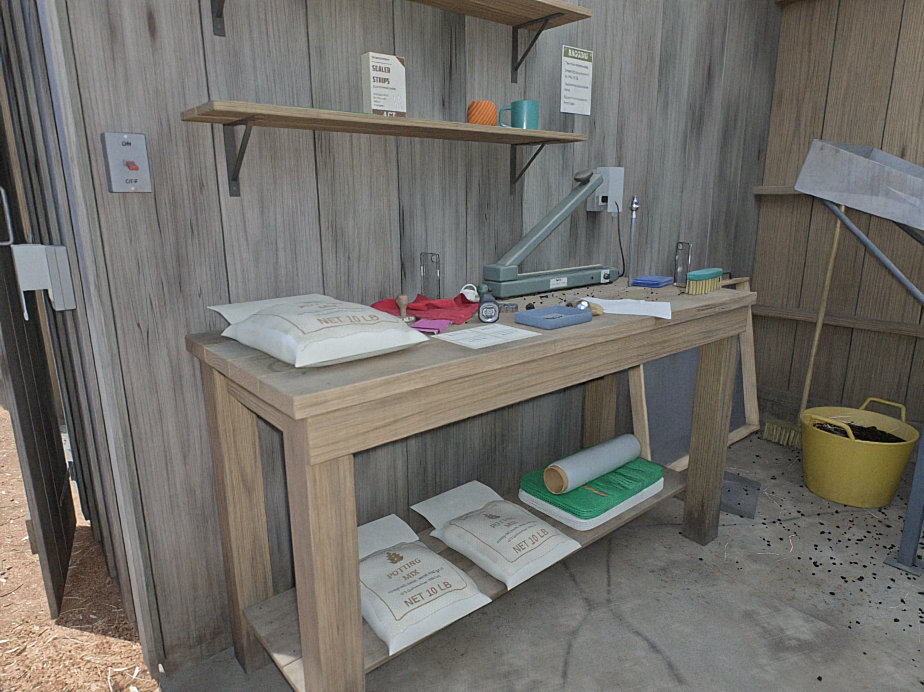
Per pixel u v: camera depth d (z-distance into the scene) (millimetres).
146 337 1315
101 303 1231
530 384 1285
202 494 1461
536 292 1854
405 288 1737
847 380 2878
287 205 1466
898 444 2179
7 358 1520
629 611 1735
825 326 2914
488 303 1437
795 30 2809
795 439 2841
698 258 2766
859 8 2606
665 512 2276
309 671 1140
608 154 2215
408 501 1903
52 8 1094
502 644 1611
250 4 1328
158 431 1368
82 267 1239
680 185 2560
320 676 1098
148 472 1370
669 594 1808
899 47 2521
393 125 1383
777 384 3137
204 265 1366
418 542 1648
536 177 1997
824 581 1864
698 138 2582
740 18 2623
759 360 3189
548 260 2110
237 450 1383
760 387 3171
